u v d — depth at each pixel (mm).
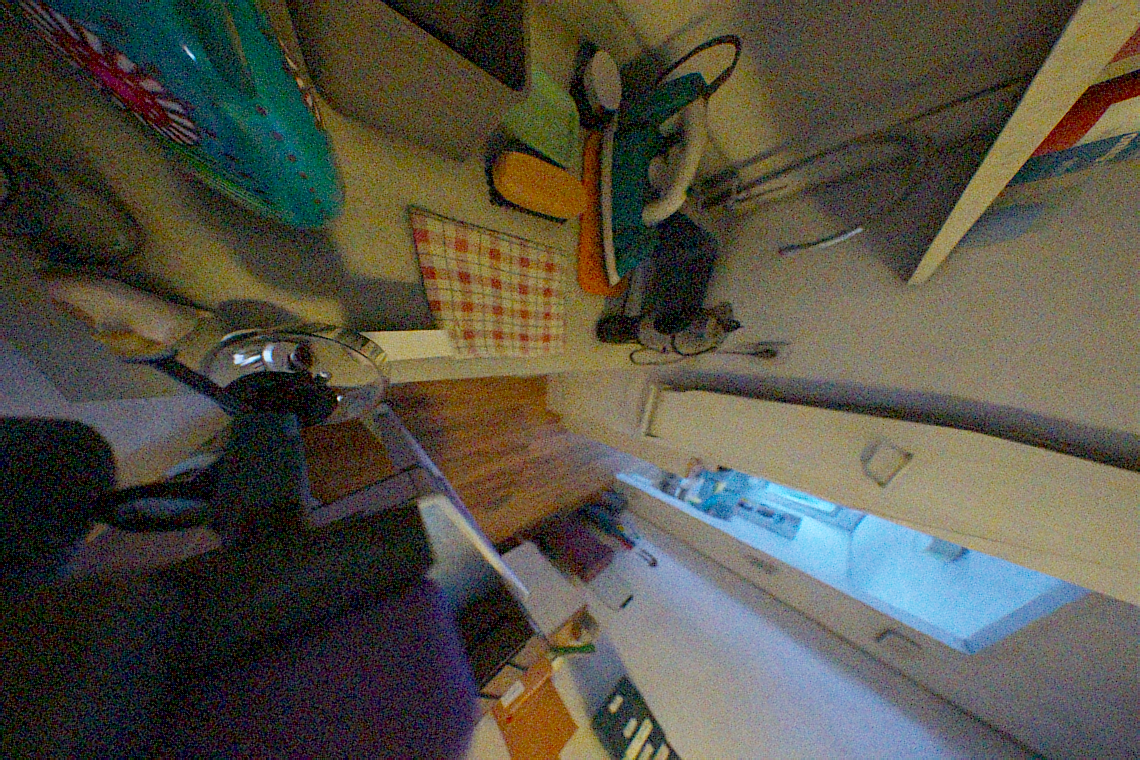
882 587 3316
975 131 450
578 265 450
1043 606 1085
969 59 341
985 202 243
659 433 1052
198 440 429
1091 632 999
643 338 469
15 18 96
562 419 1886
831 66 354
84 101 165
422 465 555
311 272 257
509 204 337
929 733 1230
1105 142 264
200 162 134
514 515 1998
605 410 1349
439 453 1376
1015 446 469
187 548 543
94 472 62
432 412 1263
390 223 279
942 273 515
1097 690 1021
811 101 404
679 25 313
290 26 199
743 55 343
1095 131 230
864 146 412
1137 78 206
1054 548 466
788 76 368
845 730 1232
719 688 1372
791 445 725
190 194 200
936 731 1238
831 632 1661
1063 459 439
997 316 484
